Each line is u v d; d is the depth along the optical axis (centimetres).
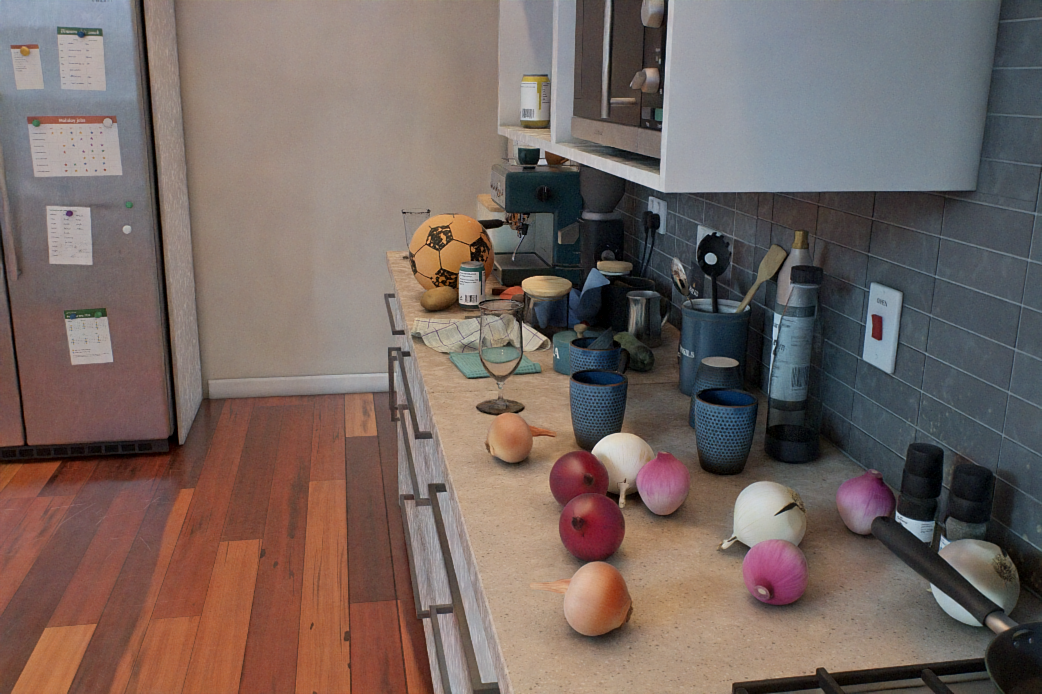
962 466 110.3
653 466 126.5
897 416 135.8
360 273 450.1
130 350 368.2
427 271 242.5
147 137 358.0
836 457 148.8
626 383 147.9
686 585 110.4
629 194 257.9
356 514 334.2
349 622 268.0
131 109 346.9
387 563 300.8
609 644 98.6
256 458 381.8
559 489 126.3
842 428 150.8
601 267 235.2
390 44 426.9
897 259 134.3
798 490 136.5
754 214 180.3
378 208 444.0
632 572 113.1
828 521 127.0
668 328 225.0
